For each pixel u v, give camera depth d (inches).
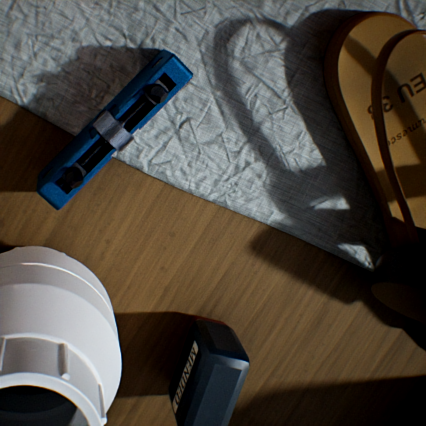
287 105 15.10
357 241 16.27
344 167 15.74
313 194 15.75
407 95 14.81
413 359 17.48
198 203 15.32
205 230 15.51
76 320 11.47
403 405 17.79
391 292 14.95
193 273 15.73
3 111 14.02
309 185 15.68
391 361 17.37
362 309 16.82
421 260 14.16
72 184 12.66
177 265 15.60
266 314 16.35
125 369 16.03
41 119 14.20
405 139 15.10
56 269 12.60
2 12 13.51
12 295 11.46
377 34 14.32
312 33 14.79
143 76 13.56
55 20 13.74
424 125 15.10
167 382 16.32
